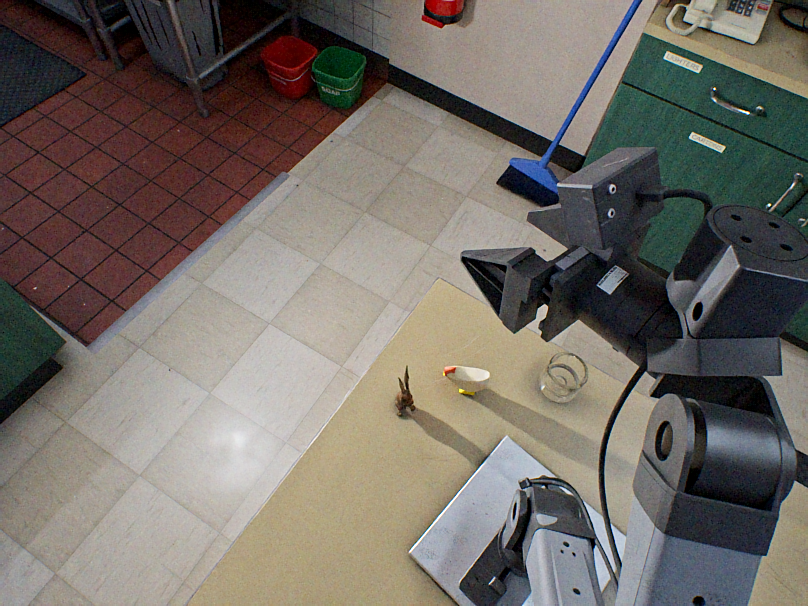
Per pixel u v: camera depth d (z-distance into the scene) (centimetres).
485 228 221.3
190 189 222.4
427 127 250.3
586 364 89.2
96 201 216.2
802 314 184.4
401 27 238.4
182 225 212.7
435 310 92.7
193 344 186.7
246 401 177.4
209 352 185.5
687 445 30.1
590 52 199.3
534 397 85.6
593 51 198.4
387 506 75.8
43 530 154.1
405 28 237.5
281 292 199.7
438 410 83.5
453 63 236.4
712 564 30.4
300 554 72.0
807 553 76.0
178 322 190.7
